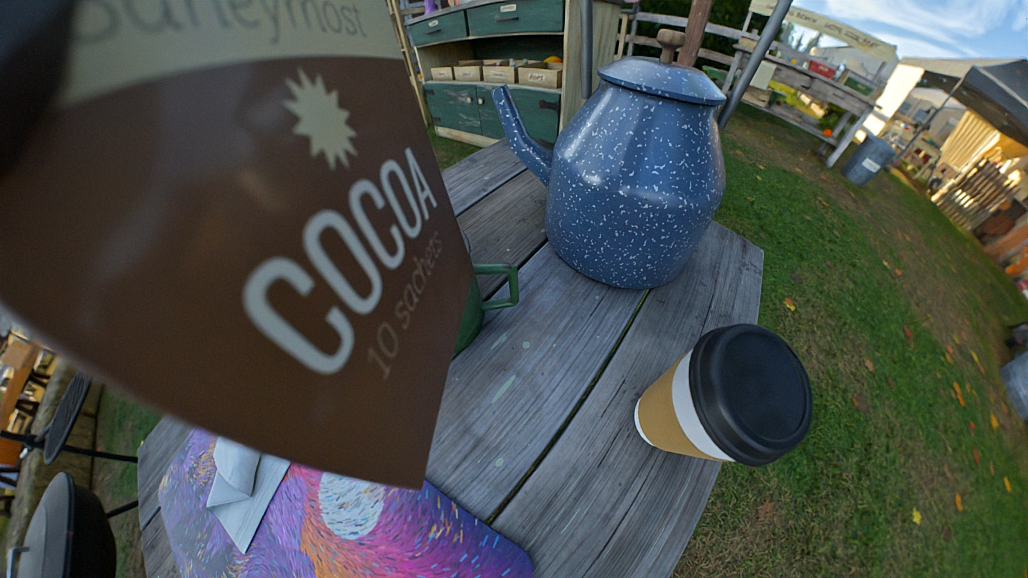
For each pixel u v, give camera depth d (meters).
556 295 0.233
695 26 0.629
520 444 0.165
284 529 0.126
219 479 0.131
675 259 0.190
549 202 0.237
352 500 0.143
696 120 0.123
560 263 0.255
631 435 0.160
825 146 1.690
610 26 0.911
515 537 0.131
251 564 0.107
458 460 0.162
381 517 0.137
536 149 0.228
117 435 0.577
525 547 0.127
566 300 0.229
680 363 0.112
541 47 1.300
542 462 0.158
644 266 0.196
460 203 0.329
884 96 1.850
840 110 1.662
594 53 0.961
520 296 0.236
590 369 0.192
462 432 0.173
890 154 0.999
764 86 1.608
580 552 0.123
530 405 0.180
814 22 1.056
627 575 0.110
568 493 0.144
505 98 0.194
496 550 0.125
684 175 0.138
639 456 0.152
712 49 3.096
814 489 0.413
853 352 0.601
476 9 0.880
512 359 0.202
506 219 0.301
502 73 1.154
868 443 0.421
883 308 0.676
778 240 0.967
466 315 0.181
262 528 0.124
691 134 0.127
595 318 0.216
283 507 0.135
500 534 0.132
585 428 0.167
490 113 1.359
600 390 0.182
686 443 0.097
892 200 1.307
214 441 0.161
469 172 0.378
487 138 1.571
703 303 0.214
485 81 1.264
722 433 0.073
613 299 0.226
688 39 0.682
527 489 0.148
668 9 3.171
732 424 0.070
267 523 0.127
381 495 0.146
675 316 0.210
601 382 0.185
